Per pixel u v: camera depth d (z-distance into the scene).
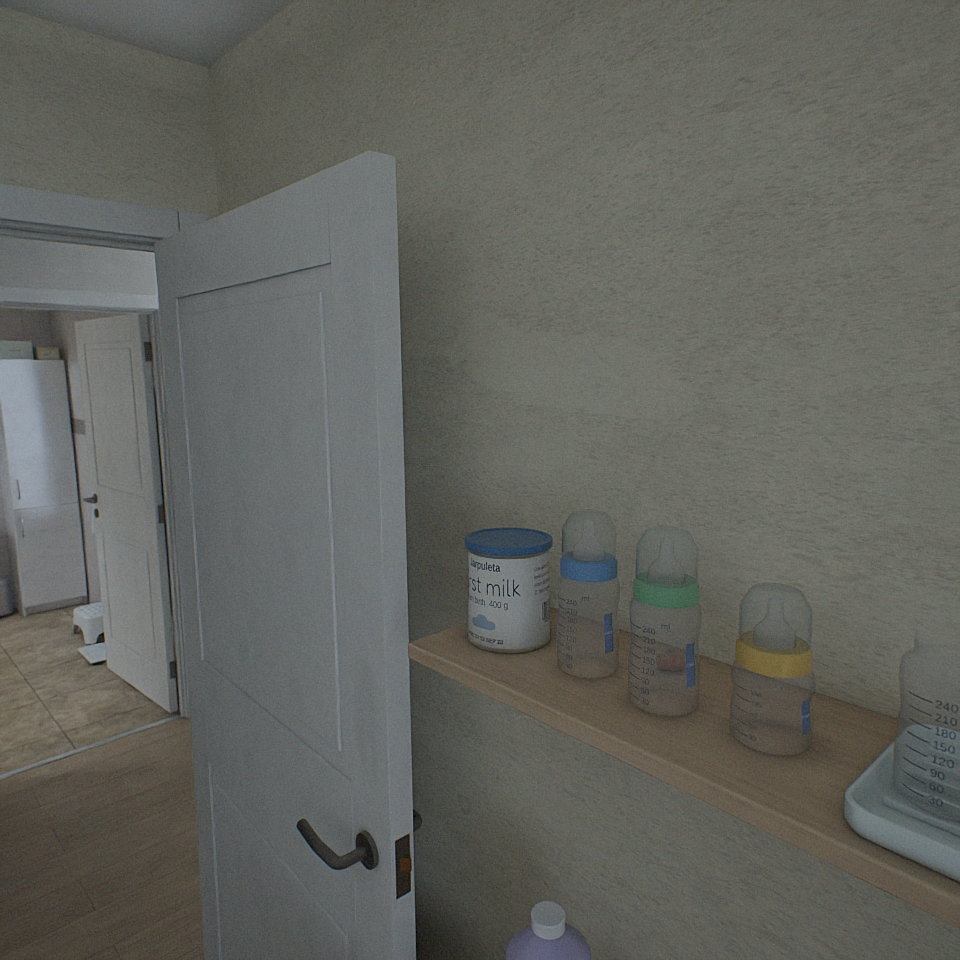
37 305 2.958
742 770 0.575
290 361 1.088
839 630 0.689
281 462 1.150
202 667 1.555
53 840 2.677
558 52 0.858
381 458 0.927
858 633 0.677
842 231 0.649
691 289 0.763
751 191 0.705
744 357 0.728
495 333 0.988
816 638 0.706
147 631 3.695
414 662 1.221
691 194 0.752
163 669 3.603
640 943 0.918
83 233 1.412
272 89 1.355
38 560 5.093
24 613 5.089
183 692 3.566
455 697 1.147
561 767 0.987
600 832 0.947
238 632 1.373
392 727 0.987
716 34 0.715
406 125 1.080
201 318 1.344
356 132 1.175
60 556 5.183
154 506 3.448
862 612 0.672
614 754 0.627
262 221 1.105
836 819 0.515
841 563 0.681
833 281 0.659
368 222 0.884
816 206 0.663
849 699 0.690
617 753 0.625
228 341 1.260
